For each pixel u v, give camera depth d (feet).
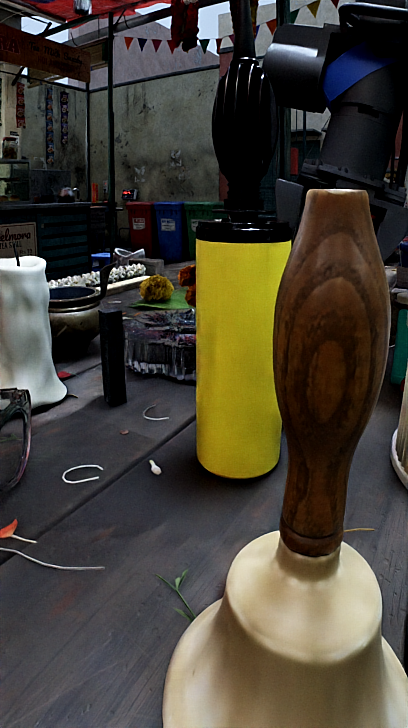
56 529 0.639
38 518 0.660
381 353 0.273
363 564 0.363
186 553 0.599
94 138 23.234
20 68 13.884
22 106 10.019
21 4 11.511
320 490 0.305
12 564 0.560
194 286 1.941
